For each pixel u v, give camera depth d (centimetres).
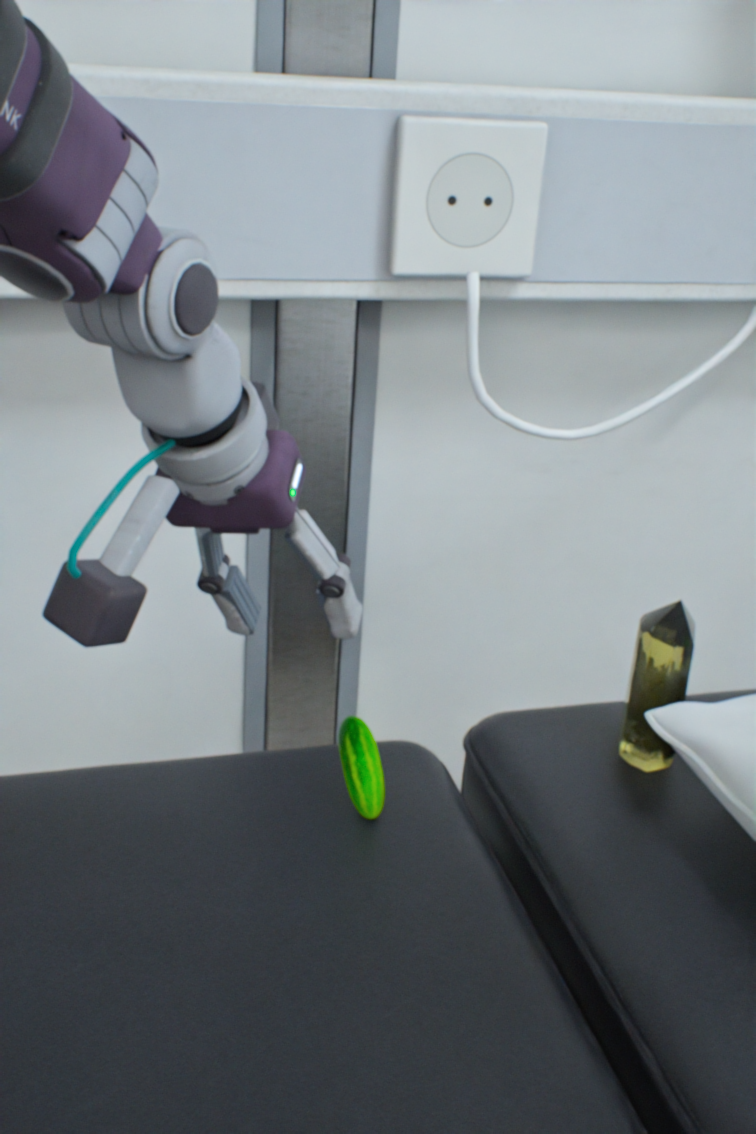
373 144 66.7
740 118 71.7
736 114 71.5
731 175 72.8
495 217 69.1
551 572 87.0
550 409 81.7
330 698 86.1
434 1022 54.1
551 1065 52.4
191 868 62.6
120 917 59.0
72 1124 48.4
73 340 71.8
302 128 65.4
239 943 57.9
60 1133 48.0
